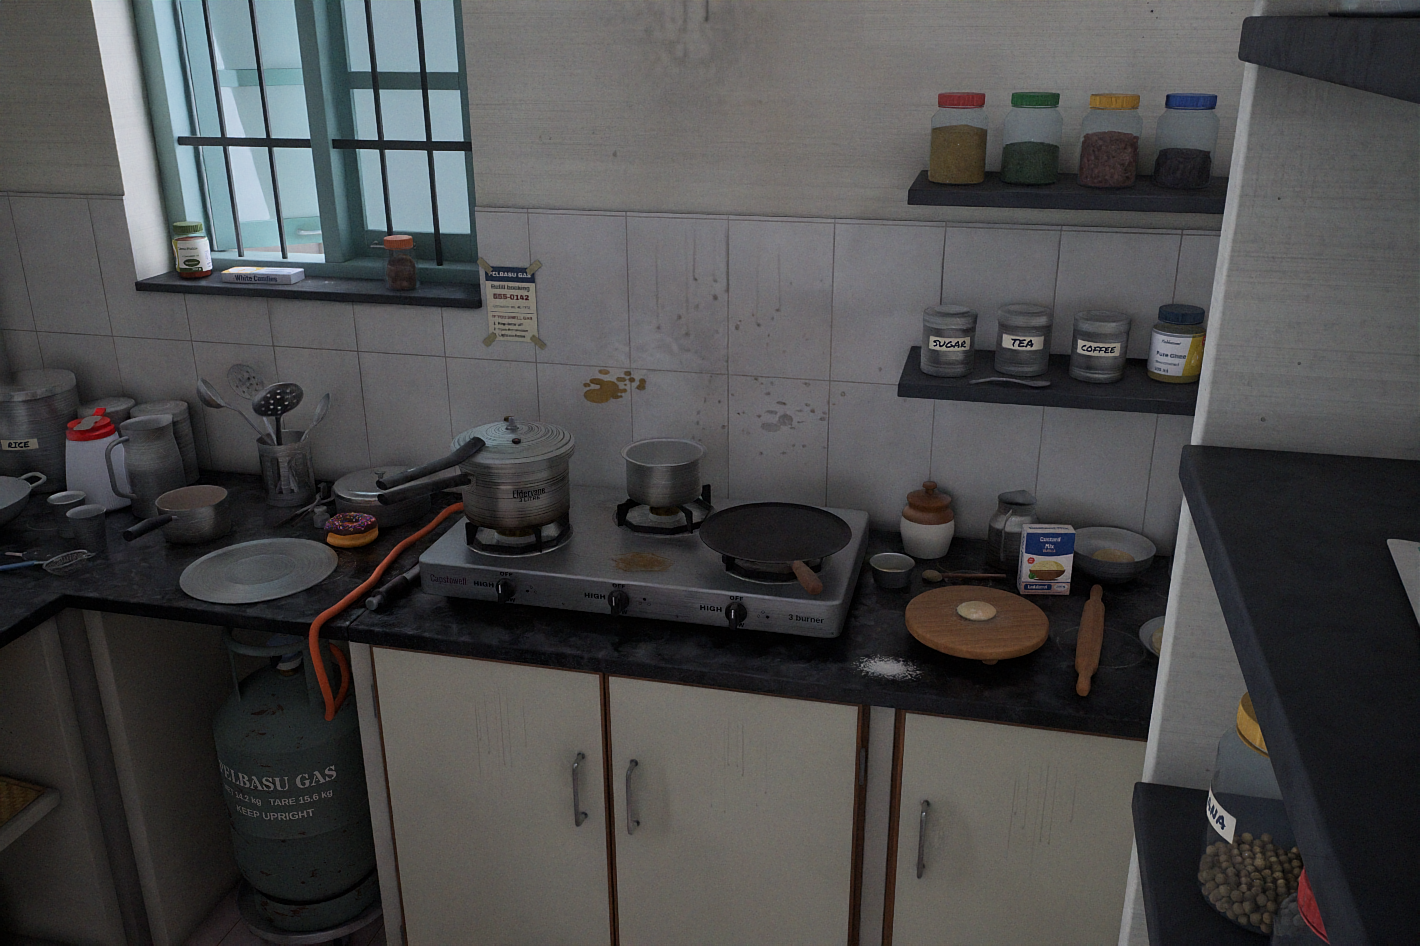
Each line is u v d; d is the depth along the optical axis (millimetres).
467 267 2590
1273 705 614
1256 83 875
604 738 2020
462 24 2454
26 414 2570
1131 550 2255
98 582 2220
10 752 2300
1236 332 937
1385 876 488
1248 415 957
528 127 2312
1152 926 927
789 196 2239
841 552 2115
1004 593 2058
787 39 2144
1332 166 882
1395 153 869
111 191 2579
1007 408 2272
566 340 2439
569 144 2305
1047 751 1832
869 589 2173
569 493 2176
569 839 2114
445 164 2583
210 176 2721
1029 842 1894
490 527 2100
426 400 2564
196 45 2626
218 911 2625
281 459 2519
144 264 2648
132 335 2685
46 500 2598
